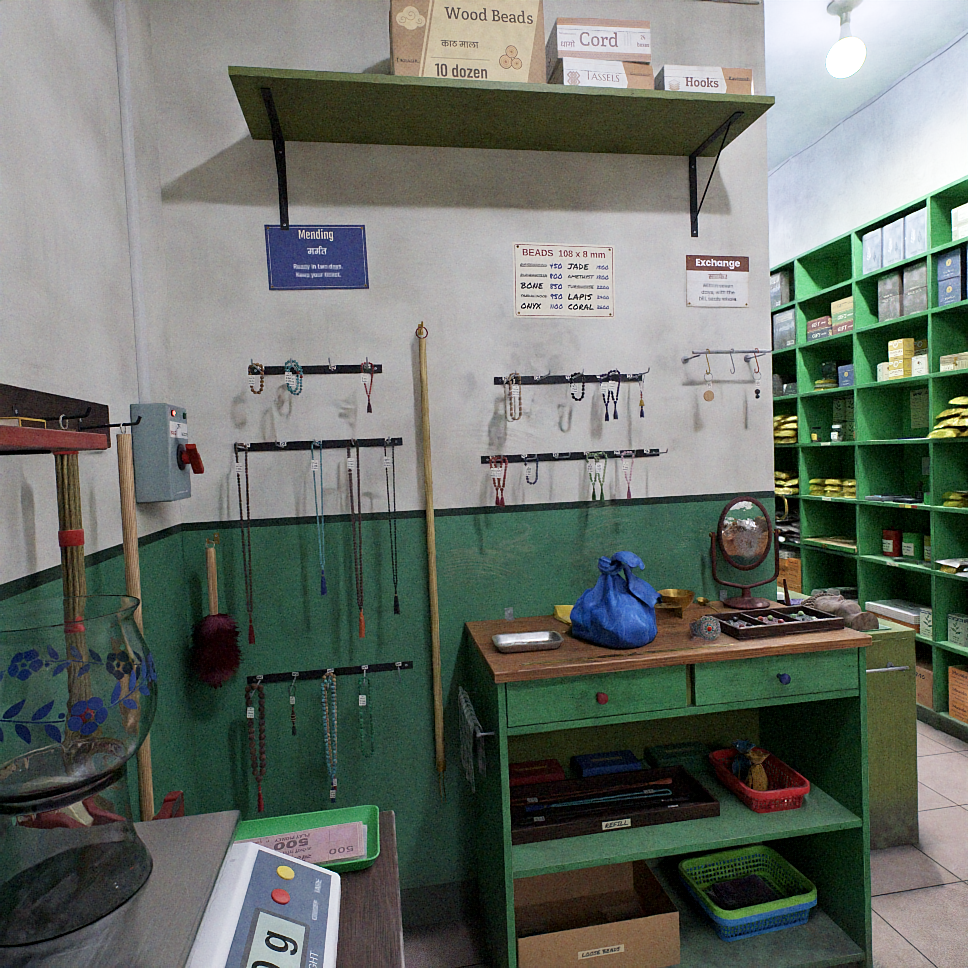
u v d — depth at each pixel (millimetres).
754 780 1698
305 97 1502
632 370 1883
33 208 1002
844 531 3786
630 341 1879
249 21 1678
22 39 996
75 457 906
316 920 584
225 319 1691
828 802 1648
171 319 1669
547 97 1544
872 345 3291
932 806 2316
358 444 1638
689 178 1892
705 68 1652
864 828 1567
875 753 2073
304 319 1725
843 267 3696
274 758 1749
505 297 1814
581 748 1884
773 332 3991
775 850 1926
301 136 1681
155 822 640
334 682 1712
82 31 1220
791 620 1641
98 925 499
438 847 1832
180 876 554
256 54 1683
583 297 1849
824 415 3754
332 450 1748
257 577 1726
